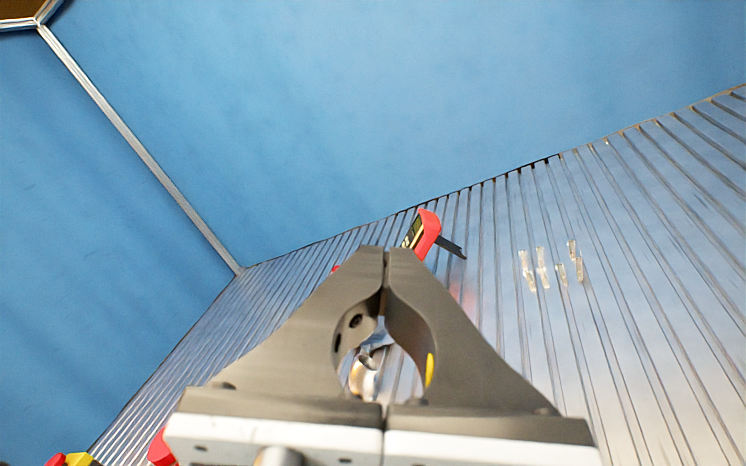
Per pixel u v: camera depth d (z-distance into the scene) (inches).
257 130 41.67
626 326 17.74
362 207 43.50
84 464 28.90
